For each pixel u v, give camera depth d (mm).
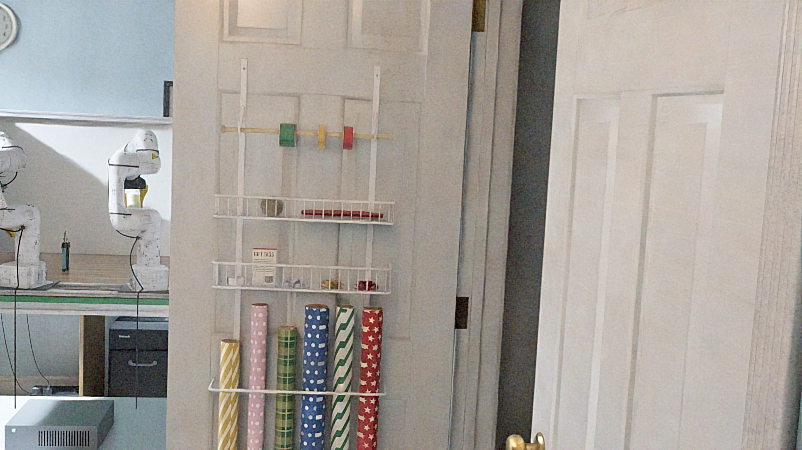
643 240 1245
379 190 2371
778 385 855
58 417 3510
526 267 2866
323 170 2353
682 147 1123
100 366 4670
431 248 2396
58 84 4629
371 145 2349
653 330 1191
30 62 4597
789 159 858
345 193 2374
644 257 1247
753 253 942
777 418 855
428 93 2347
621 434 1284
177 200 2337
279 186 2352
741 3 984
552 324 1614
